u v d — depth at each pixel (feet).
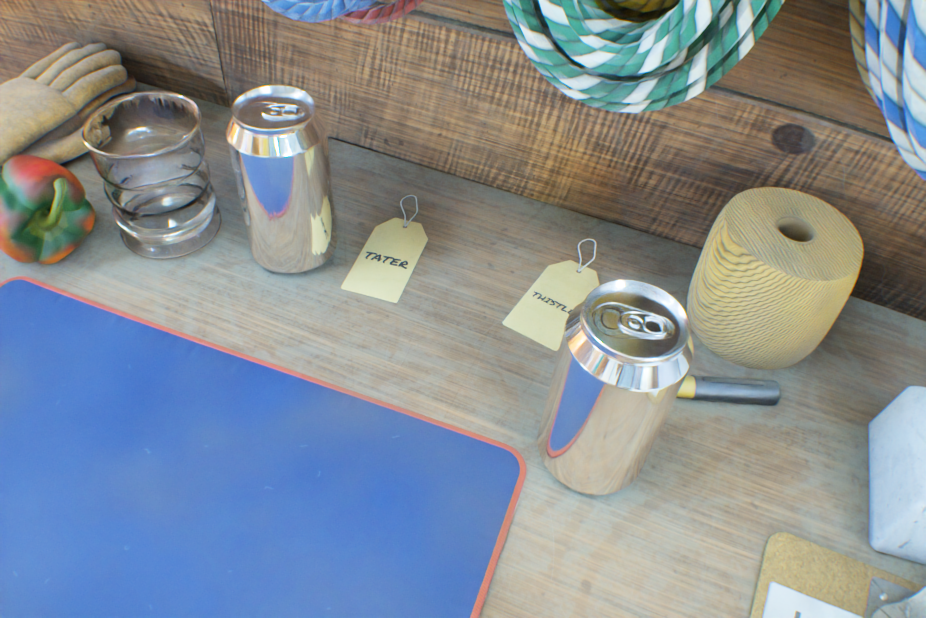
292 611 1.225
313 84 2.084
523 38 1.118
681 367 1.155
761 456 1.494
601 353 1.141
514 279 1.809
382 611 1.234
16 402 1.473
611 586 1.292
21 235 1.624
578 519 1.377
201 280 1.748
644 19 1.197
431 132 2.033
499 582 1.286
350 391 1.540
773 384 1.559
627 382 1.134
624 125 1.785
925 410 1.377
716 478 1.453
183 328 1.644
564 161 1.924
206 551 1.287
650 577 1.307
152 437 1.439
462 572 1.288
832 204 1.704
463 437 1.477
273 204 1.588
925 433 1.336
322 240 1.722
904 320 1.786
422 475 1.414
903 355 1.705
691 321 1.716
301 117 1.531
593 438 1.255
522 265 1.845
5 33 2.459
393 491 1.387
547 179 1.985
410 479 1.406
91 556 1.264
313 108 1.532
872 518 1.379
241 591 1.243
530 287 1.792
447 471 1.423
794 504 1.420
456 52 1.831
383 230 1.903
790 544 1.350
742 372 1.644
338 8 1.170
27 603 1.191
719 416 1.557
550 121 1.859
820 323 1.527
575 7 1.025
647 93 1.065
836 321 1.769
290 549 1.299
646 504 1.406
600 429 1.230
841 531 1.382
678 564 1.326
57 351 1.570
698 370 1.641
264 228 1.648
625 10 1.209
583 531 1.361
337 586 1.259
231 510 1.344
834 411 1.581
